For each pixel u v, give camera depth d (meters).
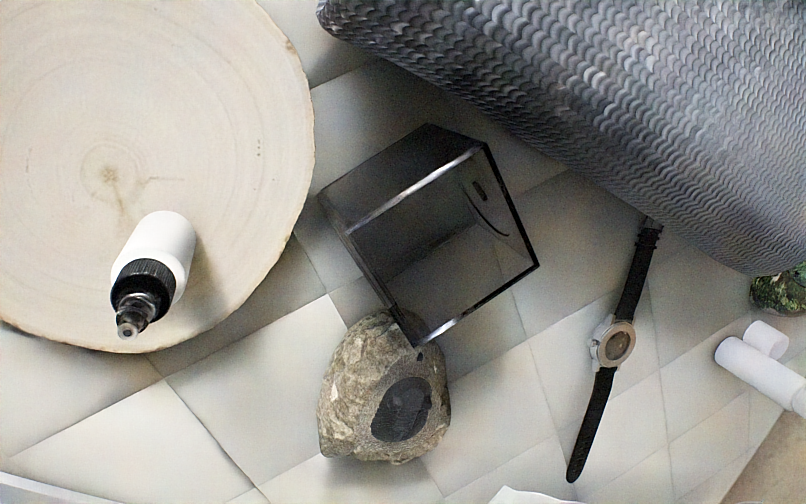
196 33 0.216
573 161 0.262
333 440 0.302
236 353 0.302
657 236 0.368
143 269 0.178
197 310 0.264
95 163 0.222
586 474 0.461
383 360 0.279
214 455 0.325
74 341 0.249
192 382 0.300
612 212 0.351
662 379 0.443
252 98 0.233
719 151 0.246
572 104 0.218
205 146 0.235
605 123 0.226
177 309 0.260
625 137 0.232
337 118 0.269
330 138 0.272
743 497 0.608
